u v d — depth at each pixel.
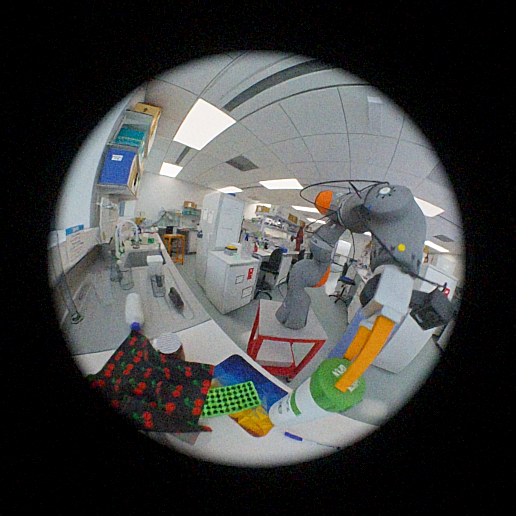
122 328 0.223
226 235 1.931
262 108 0.688
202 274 2.057
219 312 1.643
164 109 0.505
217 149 1.606
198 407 0.118
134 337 0.215
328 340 1.368
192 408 0.111
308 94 0.393
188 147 1.517
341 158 1.140
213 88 0.396
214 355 0.289
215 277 1.632
